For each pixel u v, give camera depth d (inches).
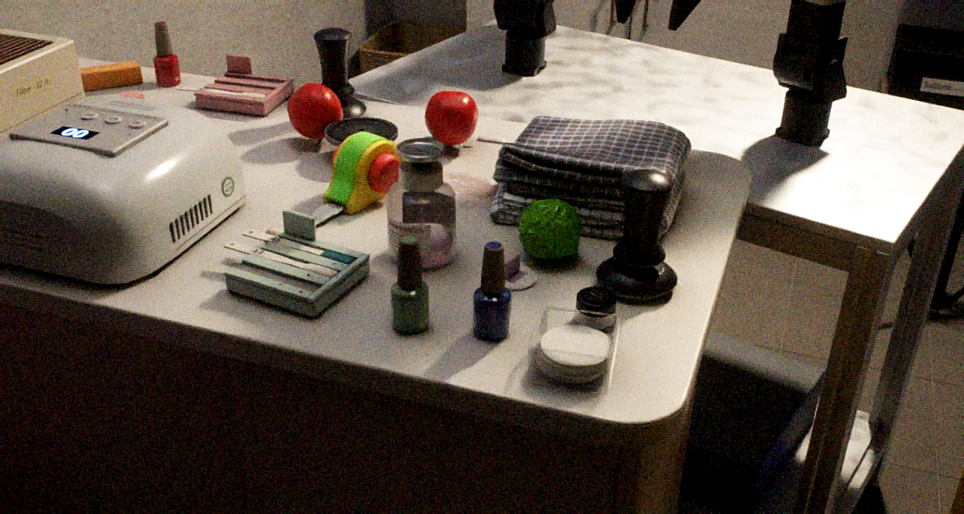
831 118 55.76
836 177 49.04
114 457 40.88
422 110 49.12
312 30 102.60
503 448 32.13
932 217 59.08
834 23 49.21
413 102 56.62
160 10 78.72
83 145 34.93
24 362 39.93
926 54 93.90
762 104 57.43
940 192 51.47
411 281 31.55
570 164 37.23
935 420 76.70
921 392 79.60
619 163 36.93
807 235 45.64
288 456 35.68
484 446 32.36
